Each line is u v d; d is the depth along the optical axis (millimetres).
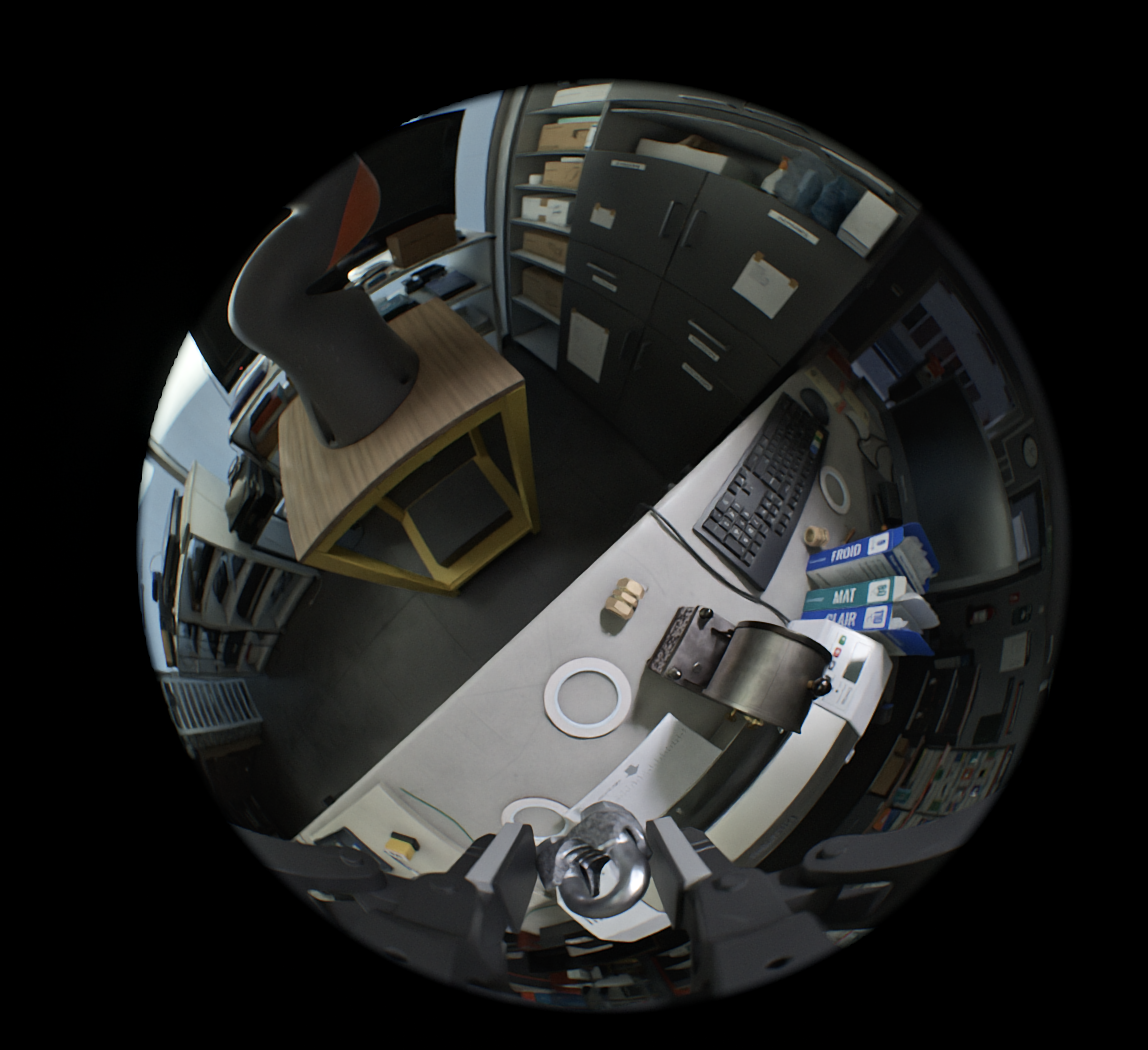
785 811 188
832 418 563
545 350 1406
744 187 190
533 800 293
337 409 274
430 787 272
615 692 352
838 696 247
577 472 1379
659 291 642
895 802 804
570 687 345
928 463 356
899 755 1194
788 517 428
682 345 760
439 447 403
